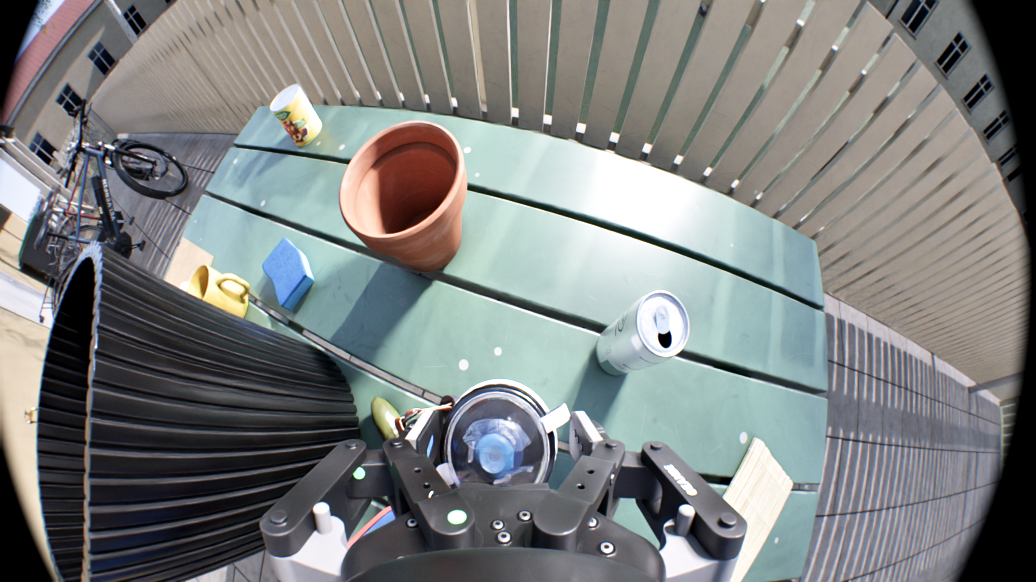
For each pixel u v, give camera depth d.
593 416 0.340
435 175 0.385
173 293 0.145
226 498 0.127
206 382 0.141
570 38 0.682
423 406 0.353
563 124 0.956
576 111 0.891
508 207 0.447
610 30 0.623
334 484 0.075
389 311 0.398
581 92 0.822
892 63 0.247
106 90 1.323
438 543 0.054
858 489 0.682
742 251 0.406
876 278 0.752
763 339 0.354
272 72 1.037
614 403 0.344
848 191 0.591
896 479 0.612
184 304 0.151
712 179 0.887
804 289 0.375
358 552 0.052
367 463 0.098
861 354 0.926
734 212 0.432
